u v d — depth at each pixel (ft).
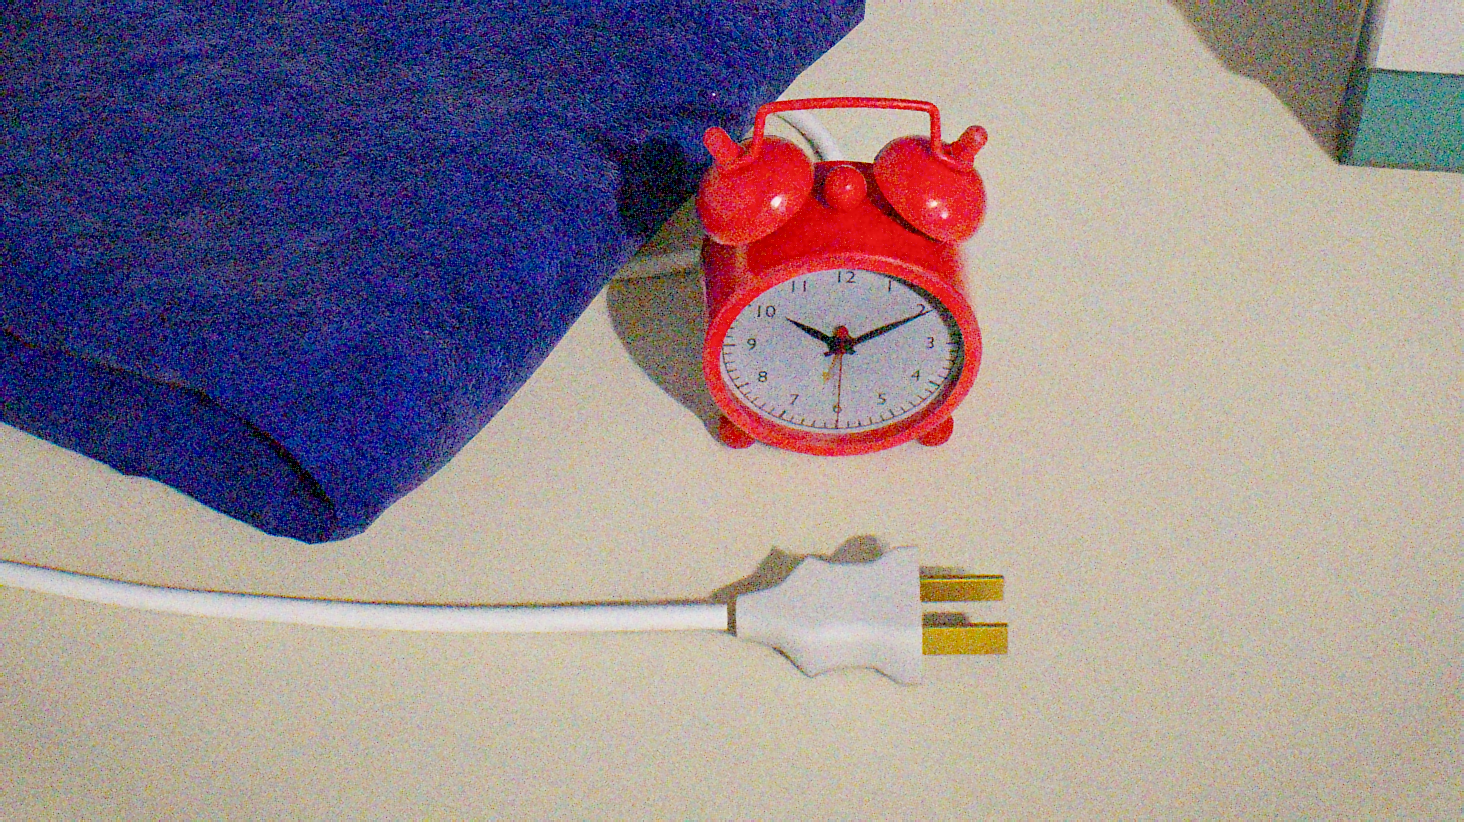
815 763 1.615
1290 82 2.163
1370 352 1.911
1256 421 1.854
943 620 1.706
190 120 1.908
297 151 1.883
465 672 1.666
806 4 2.126
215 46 1.990
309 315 1.738
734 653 1.682
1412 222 2.026
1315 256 1.993
